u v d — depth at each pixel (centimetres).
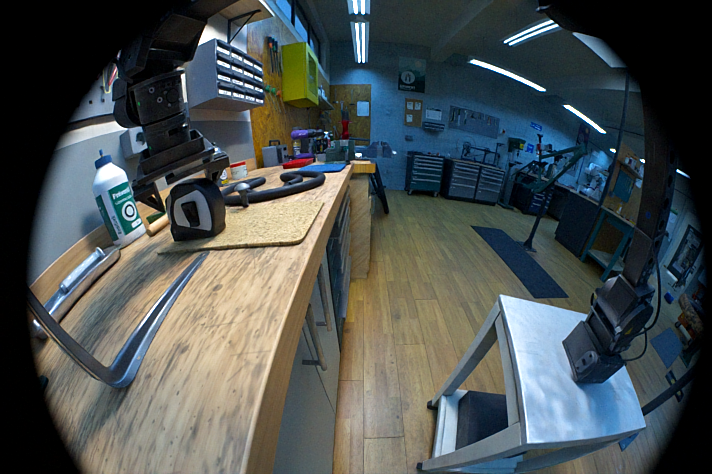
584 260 204.0
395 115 299.3
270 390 10.5
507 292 148.7
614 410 16.2
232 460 6.4
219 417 8.0
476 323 123.9
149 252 22.8
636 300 12.3
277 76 93.6
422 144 333.8
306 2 81.9
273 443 9.7
